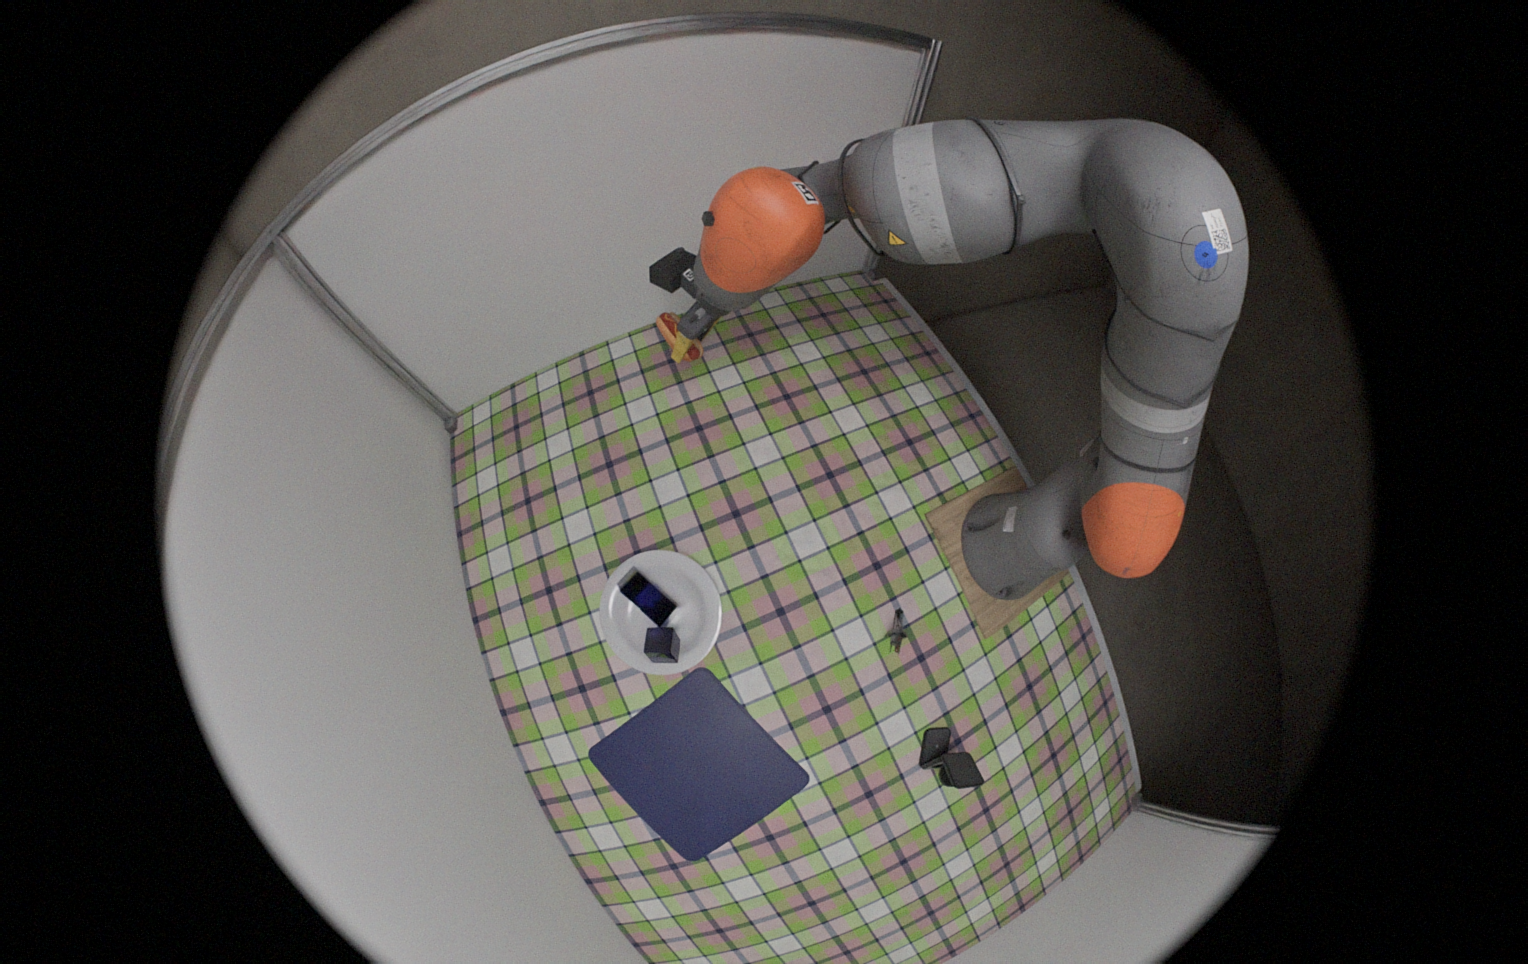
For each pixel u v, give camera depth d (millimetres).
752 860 519
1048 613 699
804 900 484
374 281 389
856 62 398
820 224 319
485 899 247
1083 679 644
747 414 824
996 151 170
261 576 178
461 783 379
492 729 535
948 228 226
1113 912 246
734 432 808
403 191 298
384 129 176
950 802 563
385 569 437
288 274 217
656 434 800
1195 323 132
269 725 112
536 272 610
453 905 192
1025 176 177
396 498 519
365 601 366
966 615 697
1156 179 91
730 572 712
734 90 419
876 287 990
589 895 446
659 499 753
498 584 675
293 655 194
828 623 687
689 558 686
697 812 552
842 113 513
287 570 226
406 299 470
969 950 390
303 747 147
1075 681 644
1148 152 87
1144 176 98
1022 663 662
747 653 664
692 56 333
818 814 559
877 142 212
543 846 449
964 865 503
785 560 723
